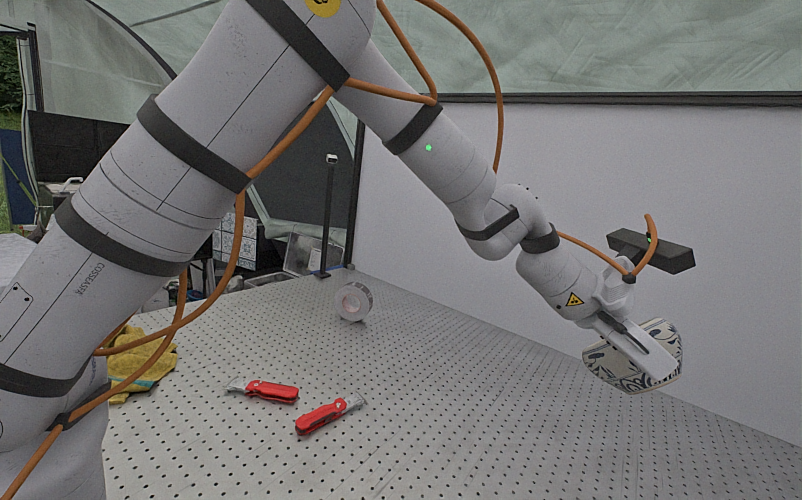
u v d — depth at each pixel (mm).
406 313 1311
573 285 434
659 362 395
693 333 958
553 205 1137
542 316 1202
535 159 1153
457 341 1151
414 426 752
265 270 3808
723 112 868
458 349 1099
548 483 653
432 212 1422
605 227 1055
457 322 1296
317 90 257
